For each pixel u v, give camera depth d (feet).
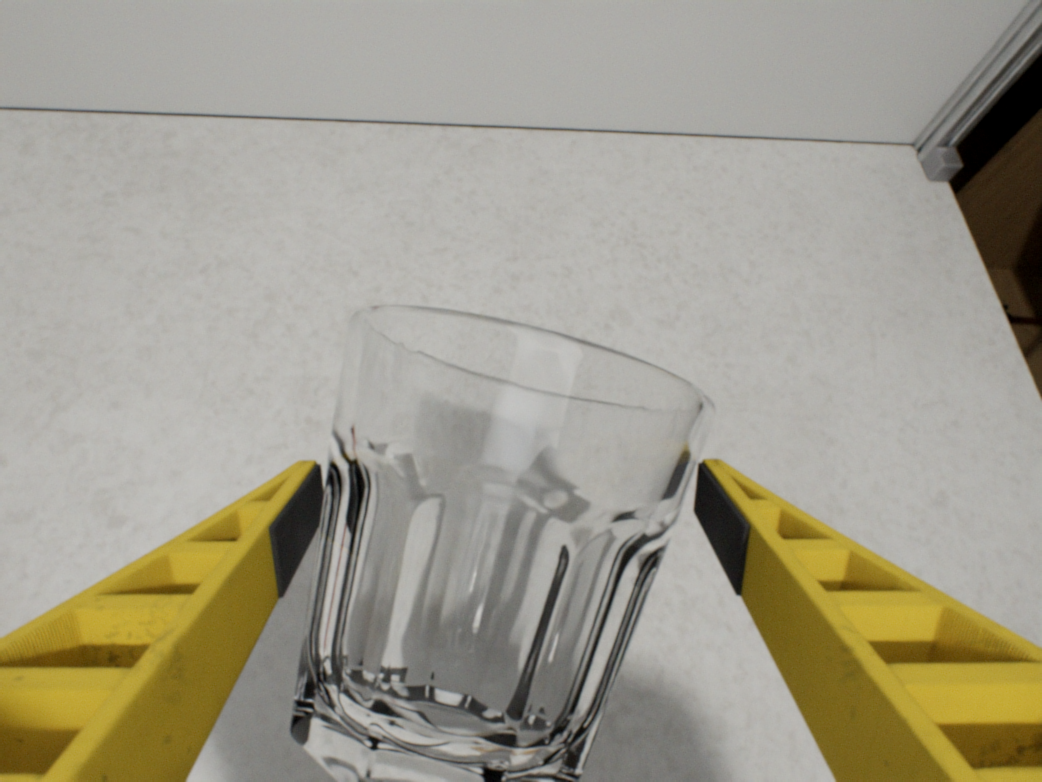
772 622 0.335
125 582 0.311
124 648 0.293
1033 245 4.712
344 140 1.540
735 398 1.332
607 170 1.574
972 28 1.411
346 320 1.330
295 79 1.459
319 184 1.476
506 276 1.413
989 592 1.202
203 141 1.501
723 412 1.316
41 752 0.249
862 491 1.268
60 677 0.244
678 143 1.636
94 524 1.113
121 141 1.480
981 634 0.273
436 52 1.413
